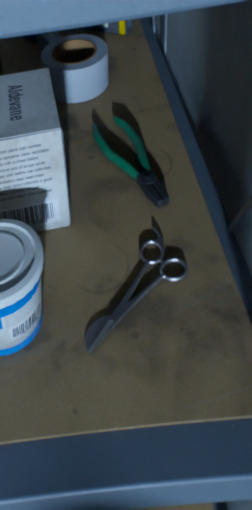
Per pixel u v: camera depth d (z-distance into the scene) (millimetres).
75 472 440
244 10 603
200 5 230
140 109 826
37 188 616
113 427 460
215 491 433
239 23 622
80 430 462
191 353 504
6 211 627
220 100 718
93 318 545
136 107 831
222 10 682
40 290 528
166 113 808
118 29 1024
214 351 503
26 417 476
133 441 452
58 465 445
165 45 1057
